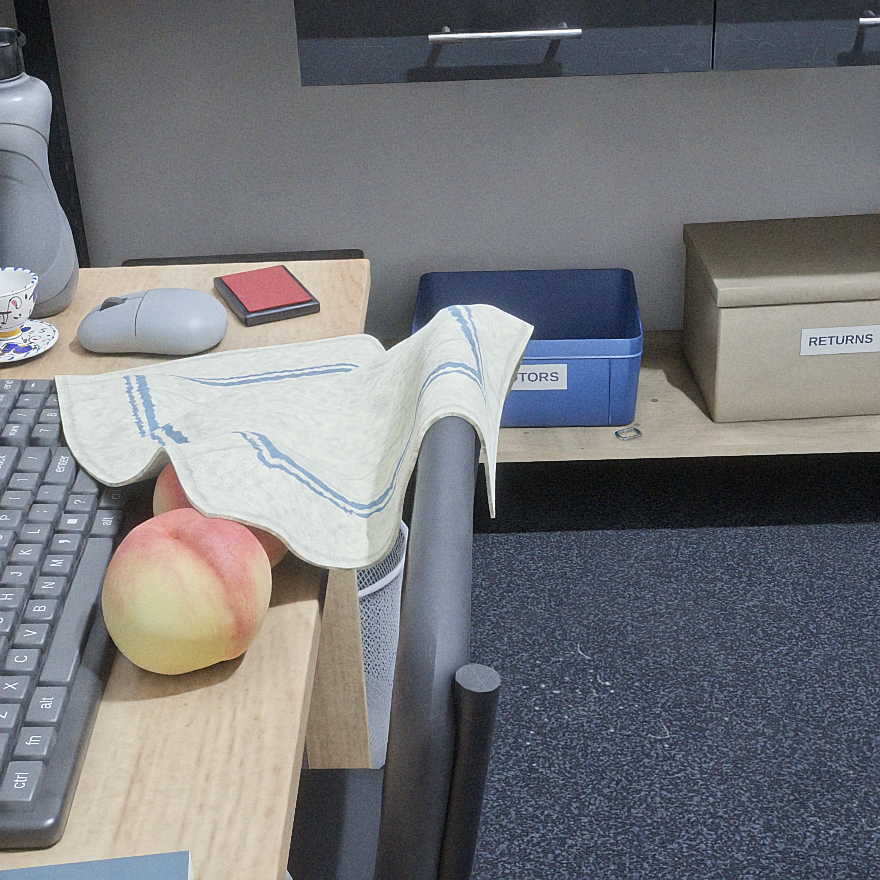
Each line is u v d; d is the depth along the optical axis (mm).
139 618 718
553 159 2332
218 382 1042
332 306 1164
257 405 926
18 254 1128
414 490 817
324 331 1122
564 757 1811
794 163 2329
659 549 2209
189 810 667
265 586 745
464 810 634
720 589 2111
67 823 663
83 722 705
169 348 1081
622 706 1892
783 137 2310
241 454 798
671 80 2271
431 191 2359
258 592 736
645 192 2355
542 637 2028
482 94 2286
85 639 758
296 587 821
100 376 1011
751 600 2084
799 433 2089
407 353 929
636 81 2273
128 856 643
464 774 625
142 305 1088
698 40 1662
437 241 2398
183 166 2346
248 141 2325
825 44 1662
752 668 1949
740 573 2144
